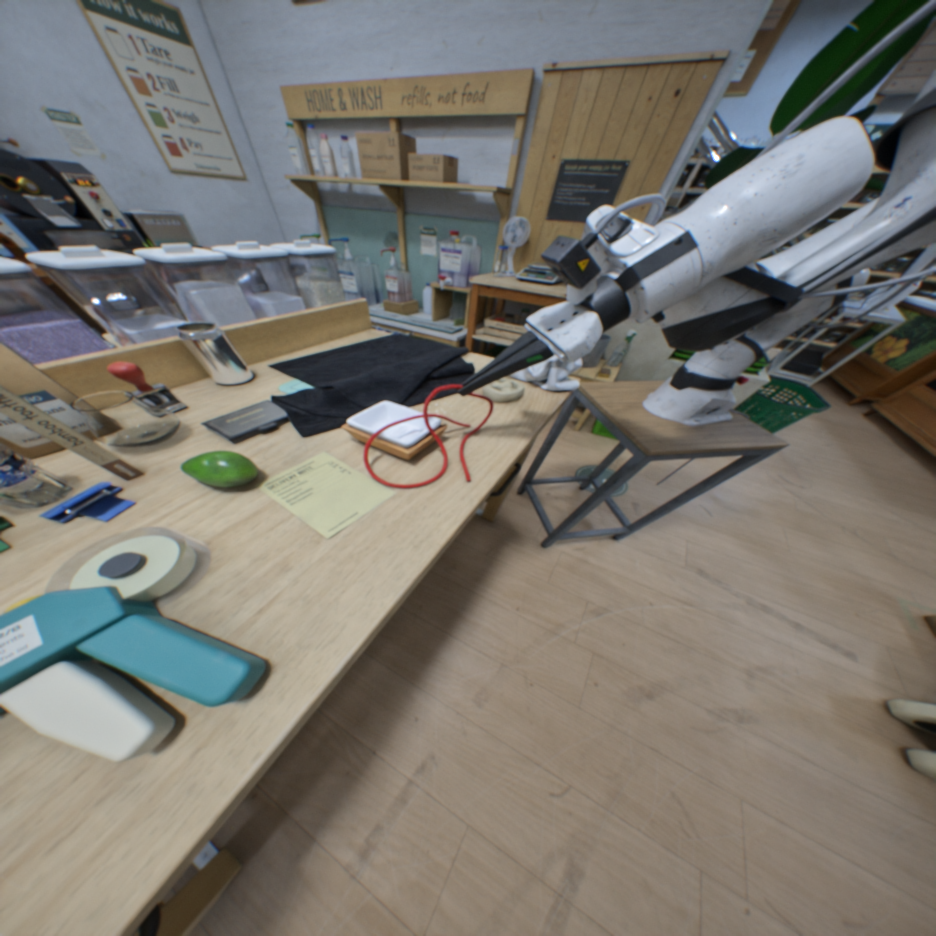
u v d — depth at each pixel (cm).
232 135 196.0
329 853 62.0
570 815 68.0
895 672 95.0
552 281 157.6
